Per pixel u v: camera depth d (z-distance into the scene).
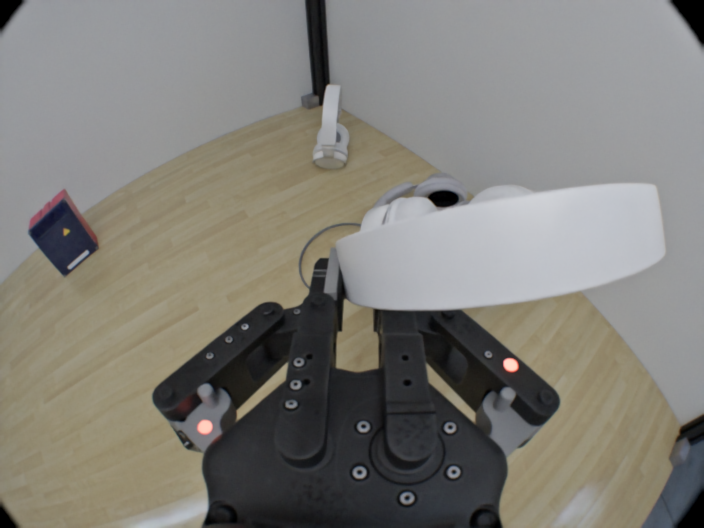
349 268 0.117
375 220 0.182
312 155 0.619
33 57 0.256
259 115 0.797
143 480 0.286
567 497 0.253
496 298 0.072
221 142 0.750
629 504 0.203
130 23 0.395
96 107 0.484
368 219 0.186
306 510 0.056
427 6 0.404
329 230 0.541
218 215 0.576
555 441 0.309
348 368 0.396
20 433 0.267
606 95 0.253
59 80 0.361
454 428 0.073
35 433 0.281
